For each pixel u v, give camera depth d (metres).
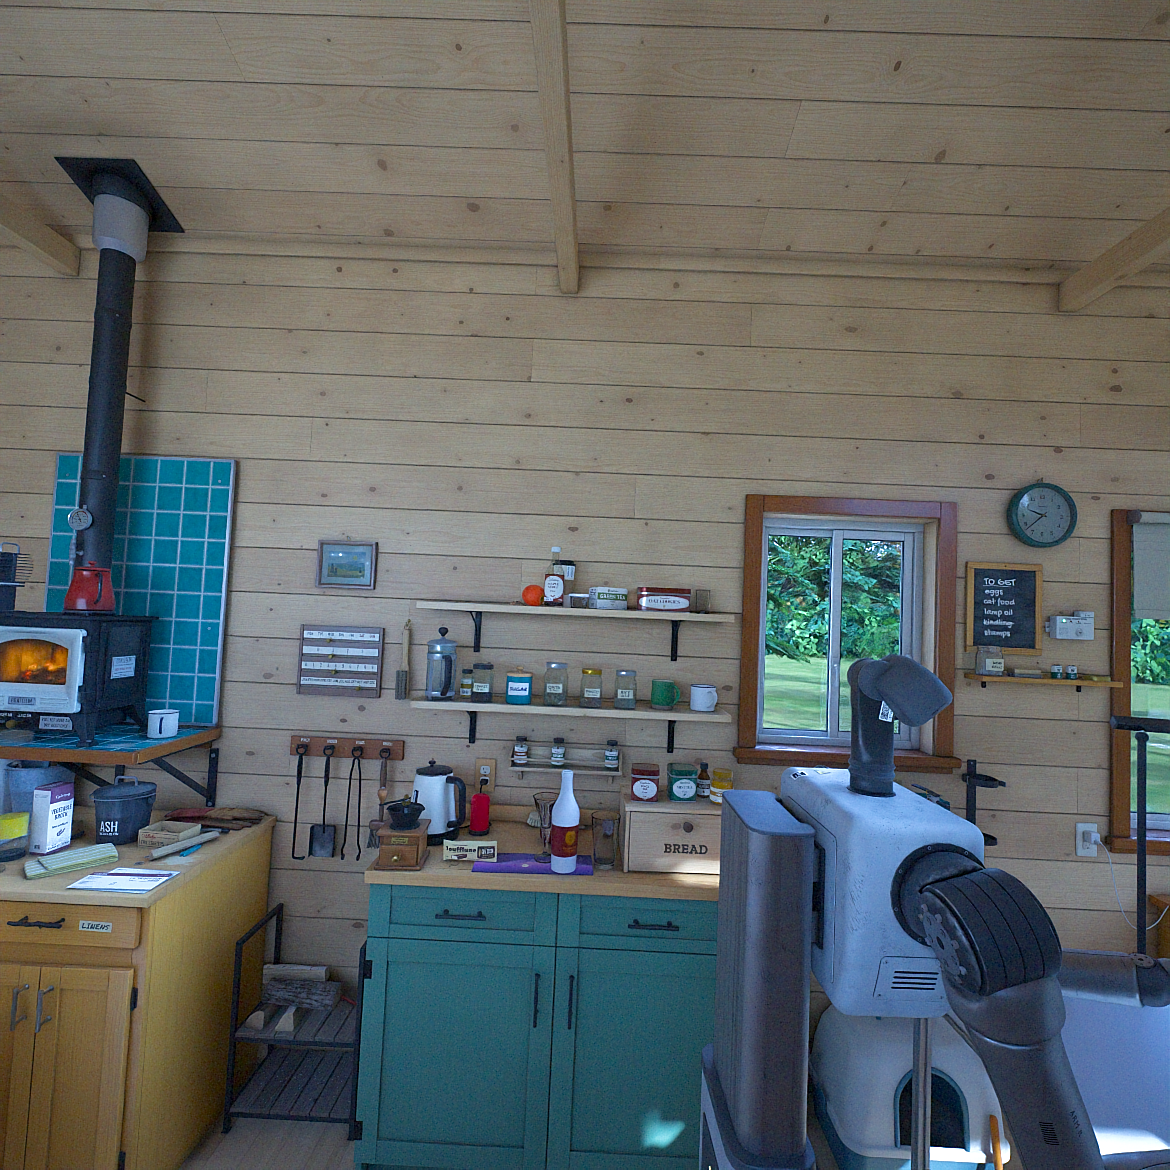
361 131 1.878
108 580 1.937
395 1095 1.692
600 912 1.708
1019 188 1.952
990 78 1.668
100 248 2.069
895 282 2.246
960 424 2.218
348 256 2.263
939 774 2.160
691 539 2.211
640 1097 1.683
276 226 2.208
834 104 1.746
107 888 1.571
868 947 0.770
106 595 1.920
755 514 2.194
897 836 0.773
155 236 2.272
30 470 2.254
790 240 2.166
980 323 2.235
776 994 0.811
